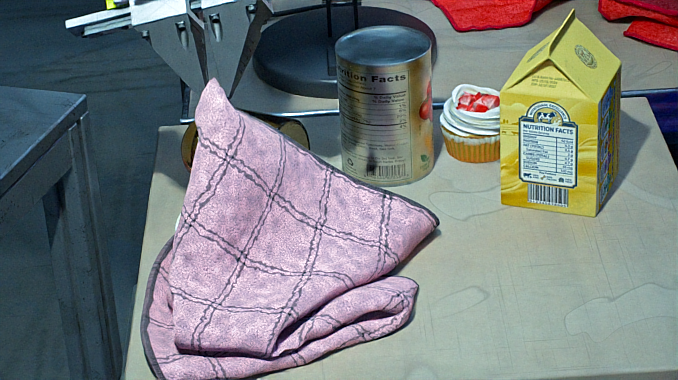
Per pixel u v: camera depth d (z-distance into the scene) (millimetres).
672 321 1241
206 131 1220
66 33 4093
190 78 1234
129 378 1214
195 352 1221
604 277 1299
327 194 1300
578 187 1369
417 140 1429
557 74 1335
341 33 1653
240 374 1197
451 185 1438
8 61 3967
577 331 1237
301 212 1276
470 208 1402
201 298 1216
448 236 1364
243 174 1227
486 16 1733
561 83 1335
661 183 1422
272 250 1257
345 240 1286
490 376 1193
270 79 1621
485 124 1450
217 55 1228
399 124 1413
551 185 1377
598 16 1732
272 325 1194
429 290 1296
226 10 1223
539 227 1369
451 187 1435
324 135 1531
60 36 4079
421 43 1425
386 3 1790
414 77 1400
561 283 1294
